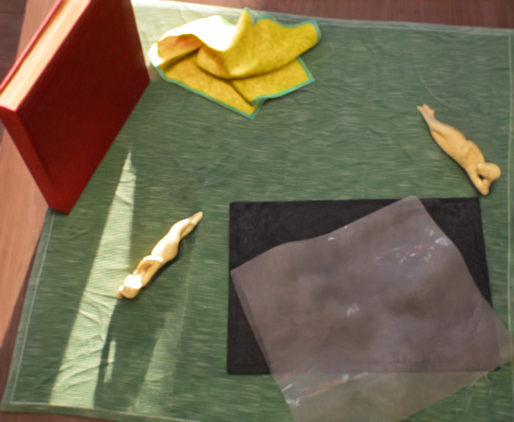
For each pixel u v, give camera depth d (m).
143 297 0.886
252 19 1.007
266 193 0.936
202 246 0.910
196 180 0.944
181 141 0.966
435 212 0.919
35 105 0.767
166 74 0.999
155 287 0.891
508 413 0.831
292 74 0.998
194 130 0.972
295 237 0.909
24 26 1.038
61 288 0.892
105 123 0.925
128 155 0.959
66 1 0.794
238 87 0.982
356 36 1.024
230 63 0.972
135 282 0.865
